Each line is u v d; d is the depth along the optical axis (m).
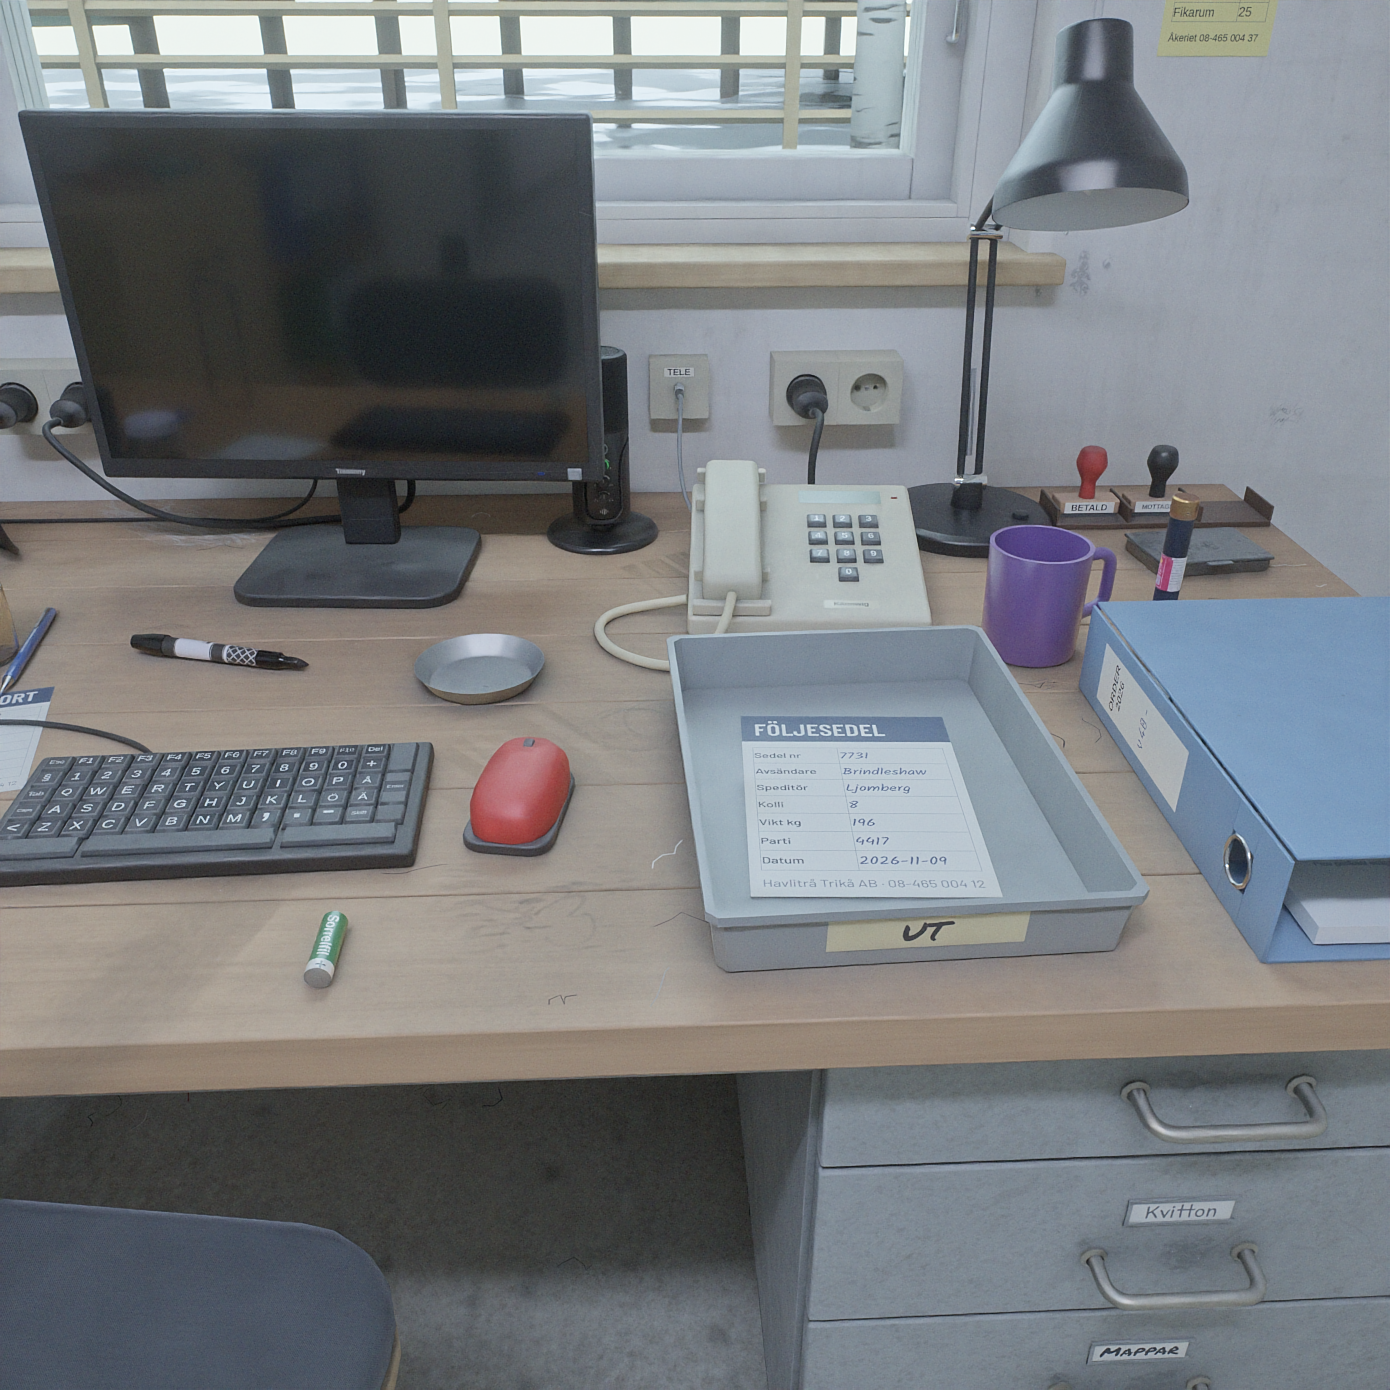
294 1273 0.778
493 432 1.084
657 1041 0.646
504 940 0.699
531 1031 0.639
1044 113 0.871
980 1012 0.650
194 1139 1.487
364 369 1.059
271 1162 1.458
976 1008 0.653
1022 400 1.312
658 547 1.199
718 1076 1.576
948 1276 0.810
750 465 1.113
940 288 1.250
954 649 0.952
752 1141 1.180
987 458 1.342
